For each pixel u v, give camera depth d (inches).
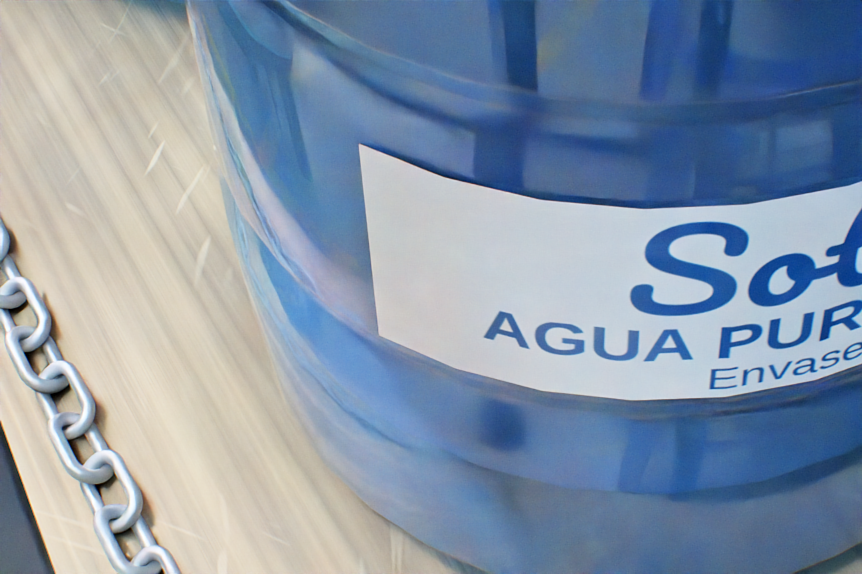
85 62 33.37
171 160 31.97
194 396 29.20
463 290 21.53
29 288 29.94
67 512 28.12
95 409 28.72
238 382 29.31
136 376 29.46
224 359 29.57
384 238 21.54
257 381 29.30
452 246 21.01
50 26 33.91
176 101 32.74
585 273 20.74
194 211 31.31
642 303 20.98
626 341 21.51
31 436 28.92
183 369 29.50
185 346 29.75
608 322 21.30
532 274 20.92
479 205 20.35
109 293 30.42
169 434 28.82
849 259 20.84
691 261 20.46
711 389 22.17
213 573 27.41
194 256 30.77
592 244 20.36
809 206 20.00
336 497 28.04
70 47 33.59
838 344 21.98
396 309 22.44
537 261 20.72
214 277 30.50
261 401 29.08
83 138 32.35
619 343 21.55
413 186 20.59
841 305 21.43
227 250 30.81
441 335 22.35
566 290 21.00
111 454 28.10
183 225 31.15
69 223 31.29
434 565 27.31
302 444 28.60
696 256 20.40
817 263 20.74
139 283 30.51
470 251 20.97
